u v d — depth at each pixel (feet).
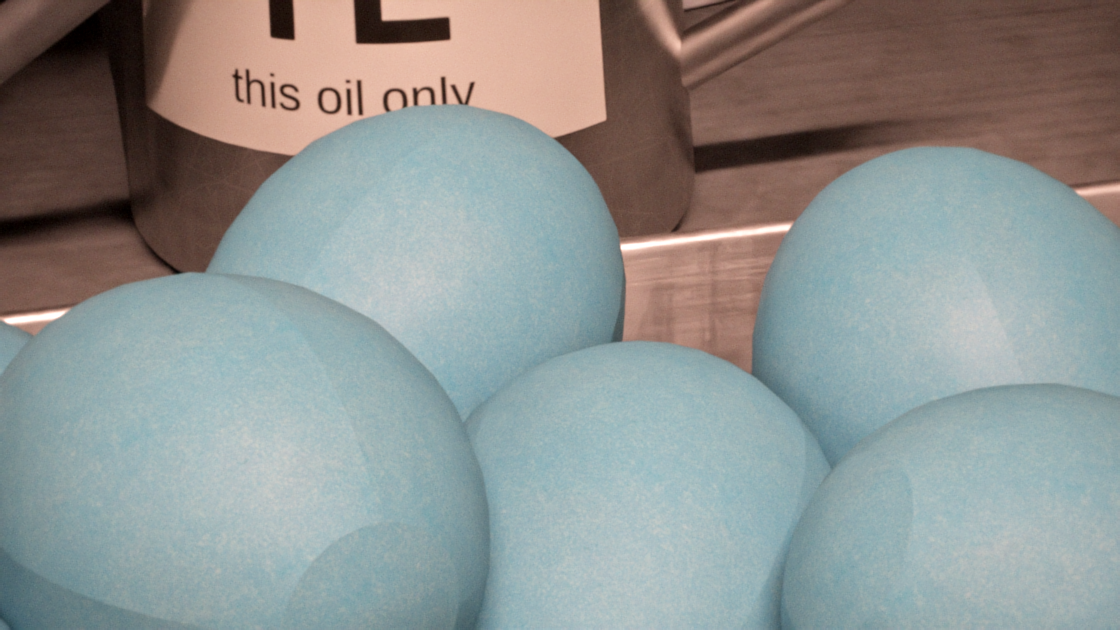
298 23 1.647
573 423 1.181
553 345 1.301
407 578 1.060
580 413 1.185
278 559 1.040
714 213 1.849
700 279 1.505
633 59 1.726
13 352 1.271
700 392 1.199
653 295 1.504
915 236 1.266
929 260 1.257
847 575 1.080
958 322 1.242
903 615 1.063
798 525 1.131
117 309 1.119
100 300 1.143
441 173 1.301
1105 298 1.260
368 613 1.053
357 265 1.278
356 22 1.640
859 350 1.257
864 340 1.256
